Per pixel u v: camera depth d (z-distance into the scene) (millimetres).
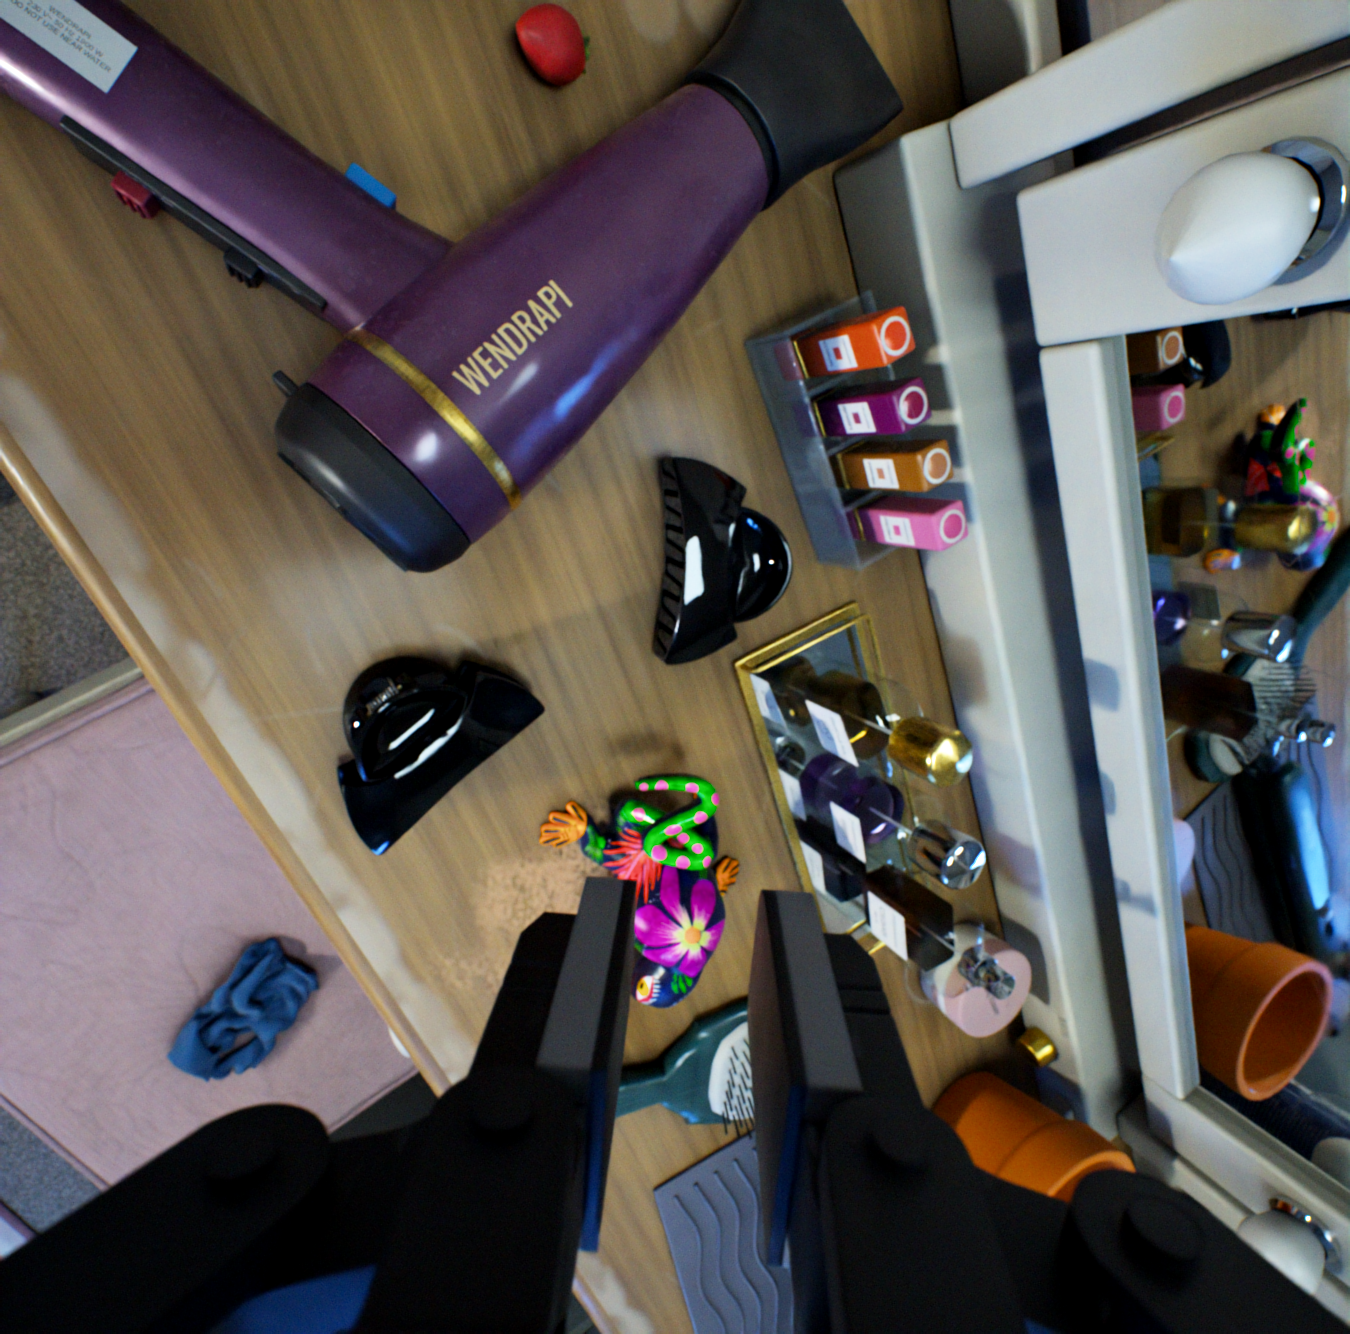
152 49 230
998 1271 56
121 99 228
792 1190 76
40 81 224
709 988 453
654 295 277
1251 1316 54
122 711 558
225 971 628
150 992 606
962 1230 58
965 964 395
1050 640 429
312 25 271
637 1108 432
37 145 249
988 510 387
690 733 405
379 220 257
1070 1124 513
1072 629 434
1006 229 351
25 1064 581
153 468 282
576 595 361
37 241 255
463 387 248
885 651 447
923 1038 546
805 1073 74
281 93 272
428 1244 55
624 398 348
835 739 396
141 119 230
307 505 306
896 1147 63
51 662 909
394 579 326
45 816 549
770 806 439
